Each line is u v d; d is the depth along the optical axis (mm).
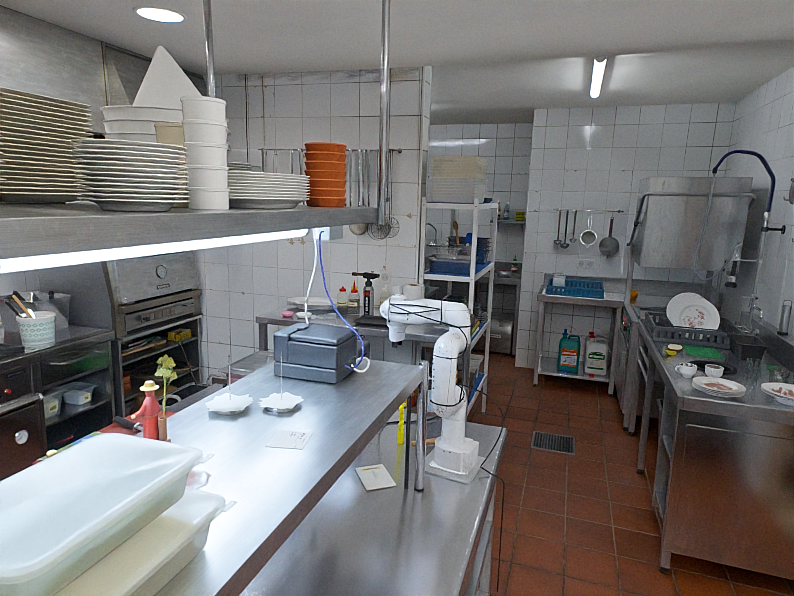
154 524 734
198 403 1320
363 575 1349
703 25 2475
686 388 2626
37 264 916
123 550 685
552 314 5569
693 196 3840
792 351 2937
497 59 3106
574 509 3155
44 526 621
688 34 2606
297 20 2514
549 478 3490
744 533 2483
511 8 2281
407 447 1716
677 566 2709
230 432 1166
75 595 651
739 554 2505
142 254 1137
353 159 3548
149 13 2492
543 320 5544
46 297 3386
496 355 6165
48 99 1039
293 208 1362
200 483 963
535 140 5339
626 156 5115
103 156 835
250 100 3707
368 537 1495
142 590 667
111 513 688
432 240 6859
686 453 2500
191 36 2846
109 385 3386
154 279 3604
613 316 5328
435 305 1807
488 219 6595
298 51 3055
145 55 3295
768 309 3532
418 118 3370
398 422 2243
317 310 3461
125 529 684
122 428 2031
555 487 3385
